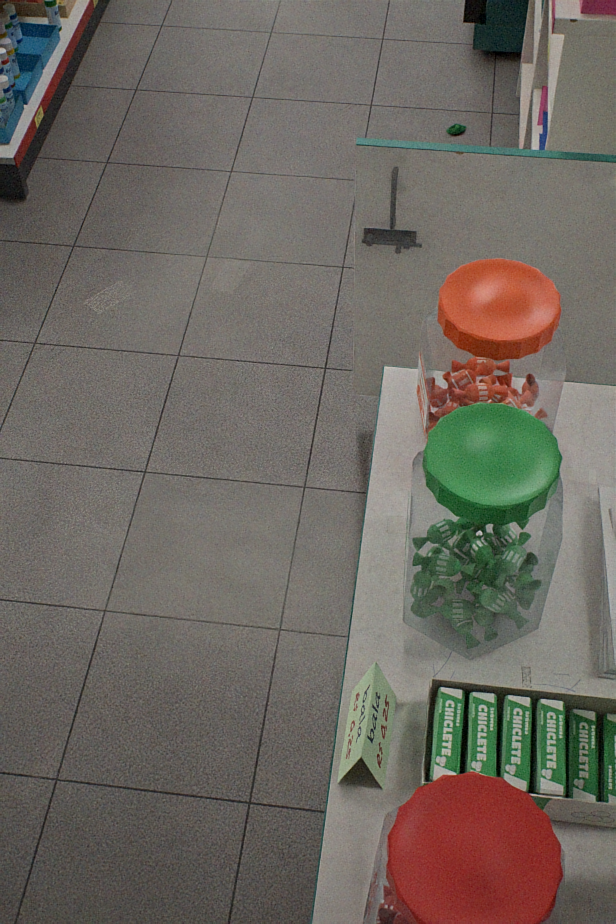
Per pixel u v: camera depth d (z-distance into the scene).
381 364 2.330
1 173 2.896
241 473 2.381
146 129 3.139
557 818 0.805
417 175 1.952
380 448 1.026
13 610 2.179
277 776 1.964
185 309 2.691
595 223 1.983
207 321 2.665
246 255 2.808
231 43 3.404
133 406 2.502
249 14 3.504
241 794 1.945
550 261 2.062
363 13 3.500
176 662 2.105
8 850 1.889
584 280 2.087
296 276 2.759
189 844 1.892
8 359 2.596
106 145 3.096
